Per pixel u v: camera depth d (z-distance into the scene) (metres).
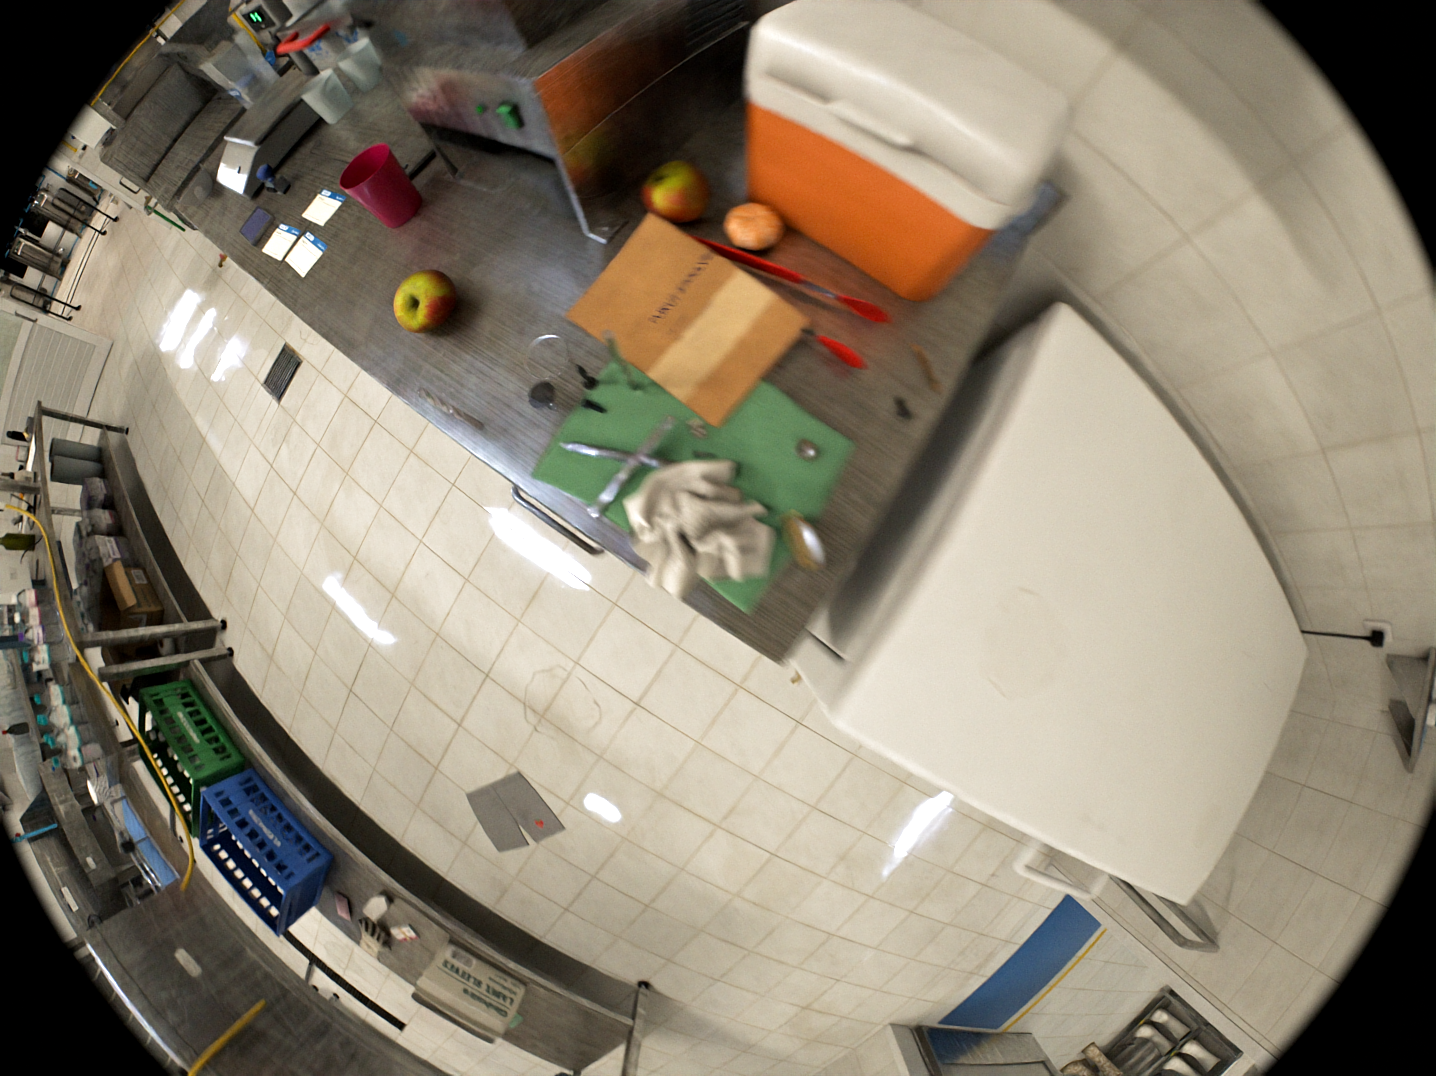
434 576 1.317
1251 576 0.455
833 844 1.296
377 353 0.471
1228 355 0.378
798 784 1.303
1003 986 1.261
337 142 0.471
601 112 0.332
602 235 0.473
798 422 0.469
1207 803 0.441
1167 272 0.372
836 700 0.472
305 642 1.303
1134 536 0.455
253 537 1.314
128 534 1.087
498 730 1.302
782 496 0.466
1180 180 0.252
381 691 1.302
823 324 0.475
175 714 0.870
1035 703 0.447
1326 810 0.357
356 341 0.471
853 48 0.230
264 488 1.321
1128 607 0.452
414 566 1.317
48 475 1.036
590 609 1.317
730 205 0.479
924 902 1.288
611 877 1.287
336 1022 0.517
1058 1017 1.249
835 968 1.275
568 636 1.314
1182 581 0.454
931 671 0.448
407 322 0.424
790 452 0.468
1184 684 0.449
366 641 1.307
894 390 0.473
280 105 0.384
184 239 1.371
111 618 0.868
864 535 0.467
